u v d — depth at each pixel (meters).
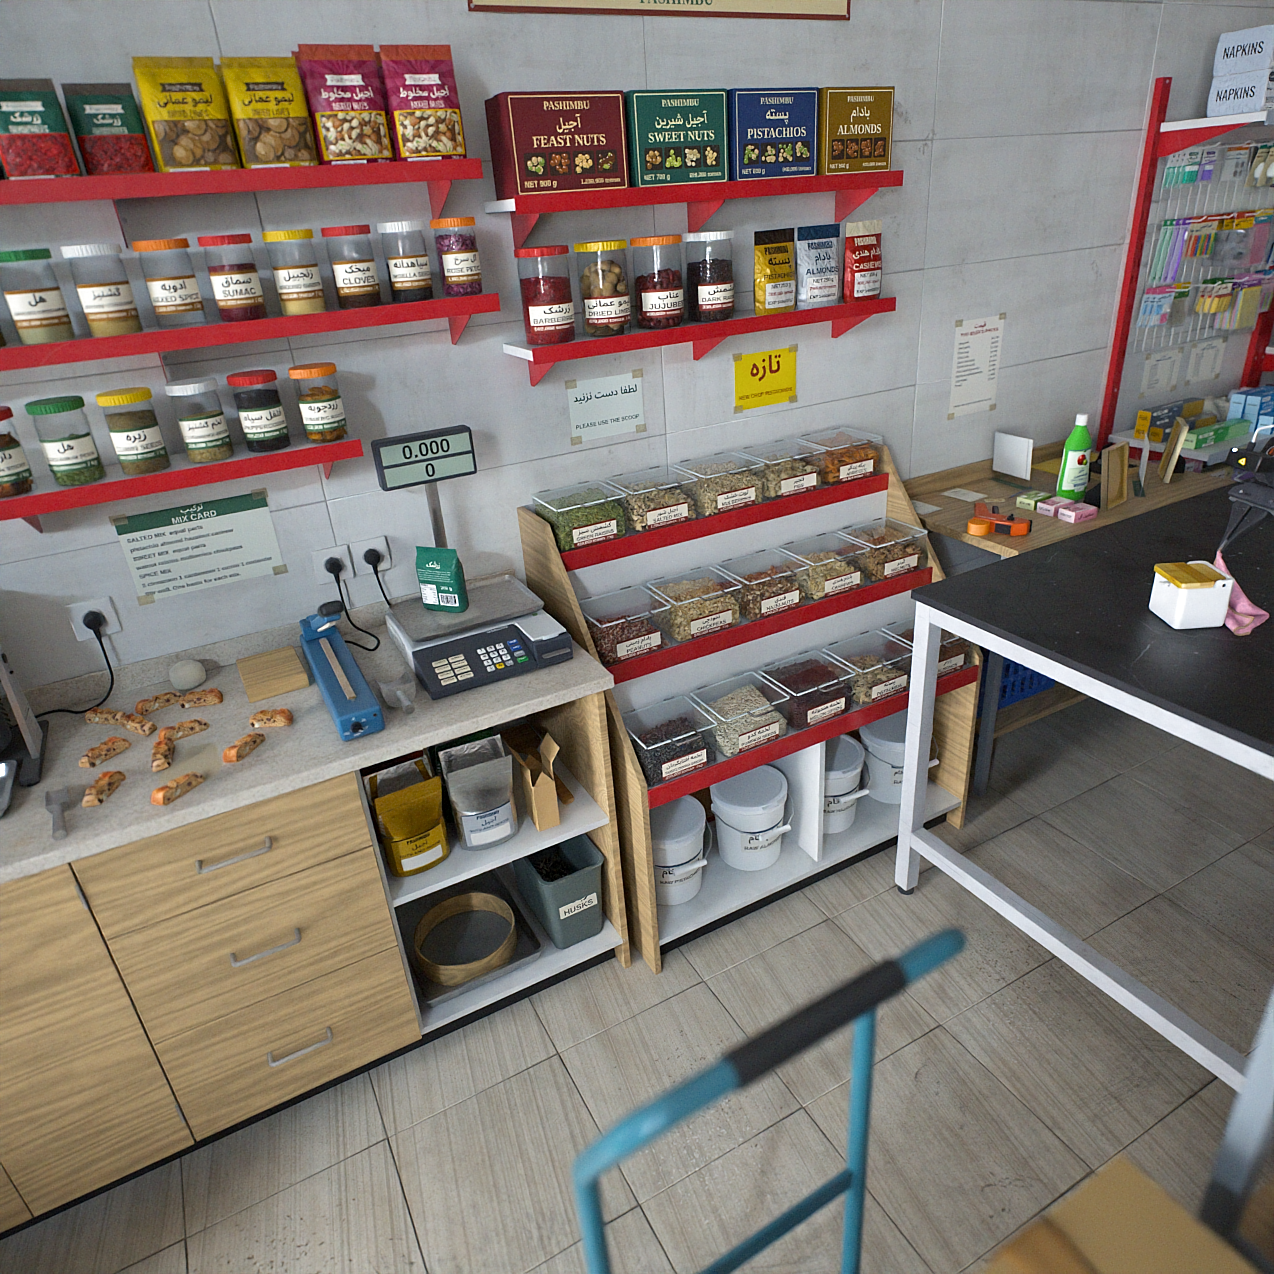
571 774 2.223
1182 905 2.337
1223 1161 0.773
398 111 1.659
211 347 1.797
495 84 1.872
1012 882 2.456
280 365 1.870
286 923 1.724
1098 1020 2.038
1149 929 2.271
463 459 1.988
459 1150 1.859
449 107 1.689
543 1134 1.879
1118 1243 0.679
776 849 2.413
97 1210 1.795
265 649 2.056
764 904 2.431
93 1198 1.818
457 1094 1.977
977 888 2.162
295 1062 1.855
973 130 2.498
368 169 1.646
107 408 1.749
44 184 1.433
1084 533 2.321
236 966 1.665
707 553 2.326
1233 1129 0.755
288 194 1.764
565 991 2.218
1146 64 2.718
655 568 2.263
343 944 1.805
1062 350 2.998
